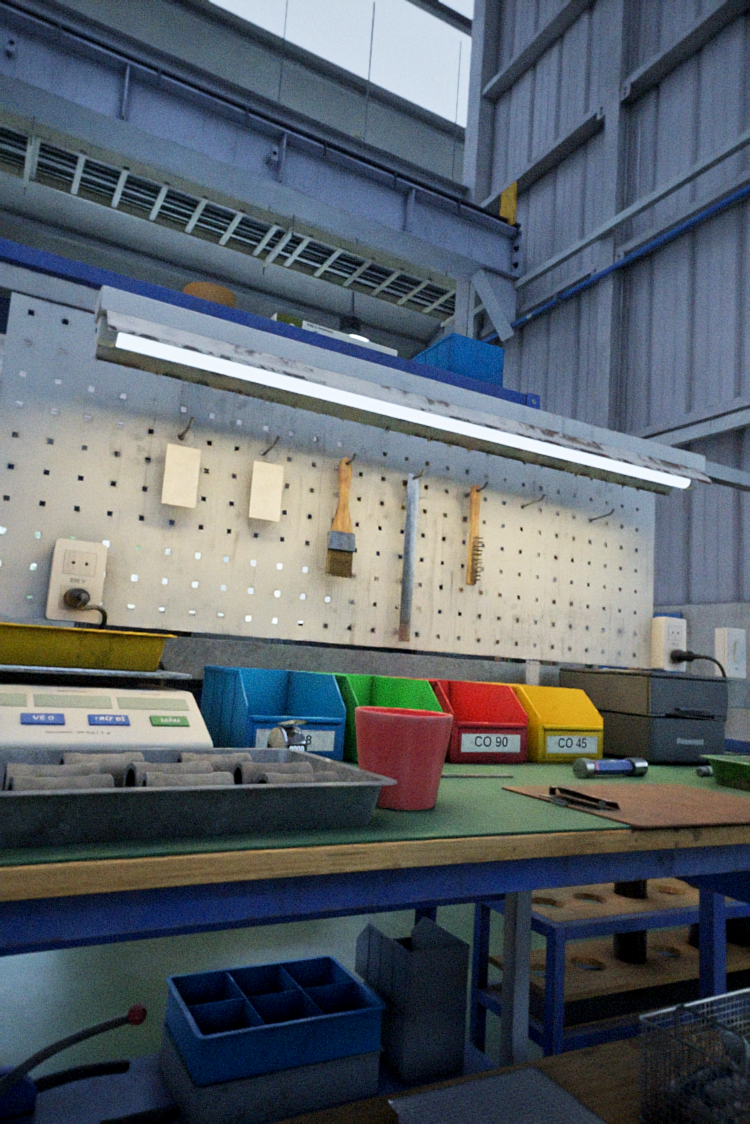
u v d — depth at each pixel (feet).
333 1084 4.748
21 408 3.876
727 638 6.199
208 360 3.662
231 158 16.434
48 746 2.648
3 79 14.096
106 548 3.889
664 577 15.113
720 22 15.506
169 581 4.158
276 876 1.910
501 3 23.449
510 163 21.858
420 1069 5.093
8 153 18.650
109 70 15.312
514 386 20.314
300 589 4.530
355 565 4.724
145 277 36.115
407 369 5.302
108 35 18.044
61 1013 6.653
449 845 2.162
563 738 4.196
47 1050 4.506
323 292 37.897
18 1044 6.116
